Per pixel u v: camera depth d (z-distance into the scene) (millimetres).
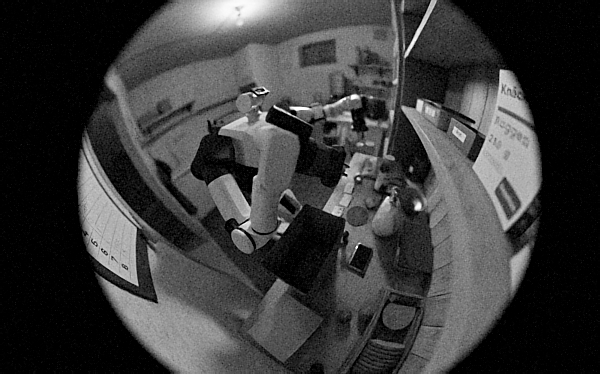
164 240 310
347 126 1518
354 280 339
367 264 364
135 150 411
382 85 1257
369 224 488
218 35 601
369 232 462
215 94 1564
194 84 1153
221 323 198
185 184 1240
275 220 297
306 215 327
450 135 184
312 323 211
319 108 727
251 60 1360
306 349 179
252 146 395
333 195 630
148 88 514
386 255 380
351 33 968
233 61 1460
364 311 233
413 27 179
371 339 163
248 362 95
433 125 254
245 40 992
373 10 419
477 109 135
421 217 459
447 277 173
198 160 287
